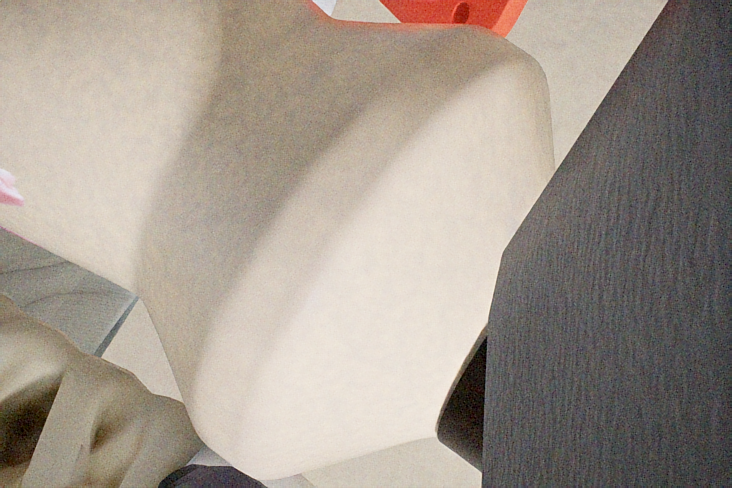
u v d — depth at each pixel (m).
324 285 0.201
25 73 0.220
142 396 0.257
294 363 0.206
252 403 0.209
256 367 0.206
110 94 0.219
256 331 0.204
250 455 0.218
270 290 0.202
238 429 0.213
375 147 0.202
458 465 0.600
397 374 0.212
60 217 0.228
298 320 0.202
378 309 0.206
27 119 0.222
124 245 0.225
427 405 0.218
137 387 0.258
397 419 0.219
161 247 0.218
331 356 0.207
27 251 0.429
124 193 0.221
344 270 0.201
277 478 0.233
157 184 0.219
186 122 0.217
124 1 0.220
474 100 0.209
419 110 0.205
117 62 0.219
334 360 0.207
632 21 0.594
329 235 0.200
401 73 0.208
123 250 0.226
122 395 0.256
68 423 0.251
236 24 0.222
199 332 0.210
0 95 0.222
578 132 0.597
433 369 0.214
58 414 0.253
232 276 0.205
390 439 0.224
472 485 0.598
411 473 0.604
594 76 0.596
